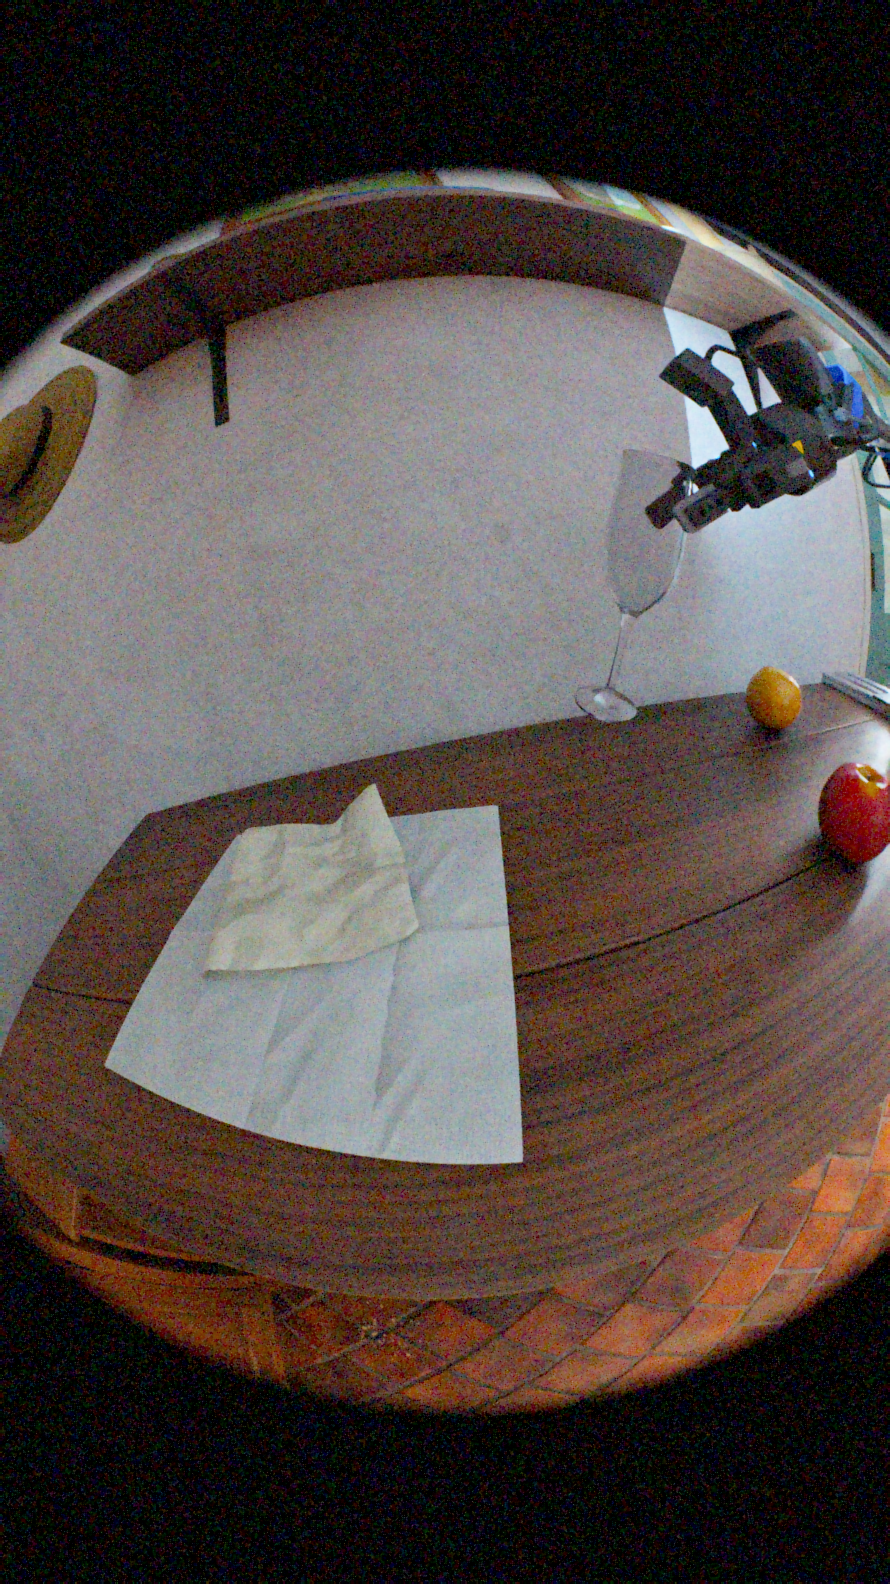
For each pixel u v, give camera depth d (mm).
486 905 242
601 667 540
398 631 483
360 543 418
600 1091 130
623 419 345
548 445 370
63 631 368
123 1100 119
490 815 327
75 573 329
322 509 387
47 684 398
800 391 85
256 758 541
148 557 361
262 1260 58
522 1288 54
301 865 290
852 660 571
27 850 540
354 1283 57
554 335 264
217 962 202
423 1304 260
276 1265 58
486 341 272
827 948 147
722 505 163
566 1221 80
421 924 235
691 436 352
